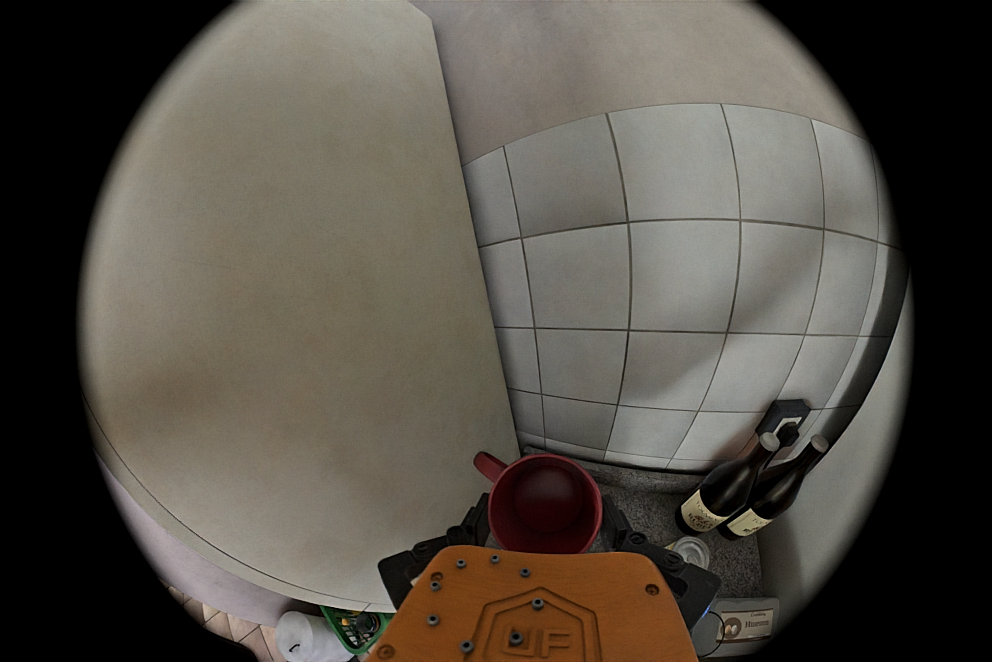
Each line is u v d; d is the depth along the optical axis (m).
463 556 0.052
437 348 0.228
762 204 0.086
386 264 0.166
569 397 0.339
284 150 0.068
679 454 0.255
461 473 0.263
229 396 0.058
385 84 0.113
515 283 0.303
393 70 0.112
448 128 0.211
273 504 0.063
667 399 0.240
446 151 0.215
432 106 0.177
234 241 0.058
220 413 0.051
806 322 0.082
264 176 0.063
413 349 0.198
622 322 0.242
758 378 0.145
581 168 0.187
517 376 0.382
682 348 0.206
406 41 0.103
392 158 0.151
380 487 0.148
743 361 0.156
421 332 0.207
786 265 0.089
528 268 0.282
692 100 0.079
